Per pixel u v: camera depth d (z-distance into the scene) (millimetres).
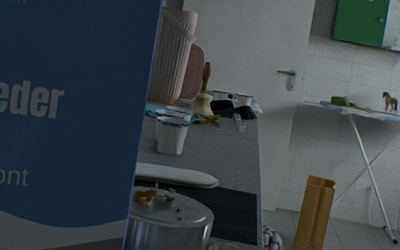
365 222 3830
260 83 3696
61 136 294
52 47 284
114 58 295
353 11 3535
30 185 293
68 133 295
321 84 3773
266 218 3613
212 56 3729
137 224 410
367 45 3631
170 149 904
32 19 277
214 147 1044
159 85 1663
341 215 3854
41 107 288
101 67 294
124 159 308
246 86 3714
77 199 304
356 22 3540
